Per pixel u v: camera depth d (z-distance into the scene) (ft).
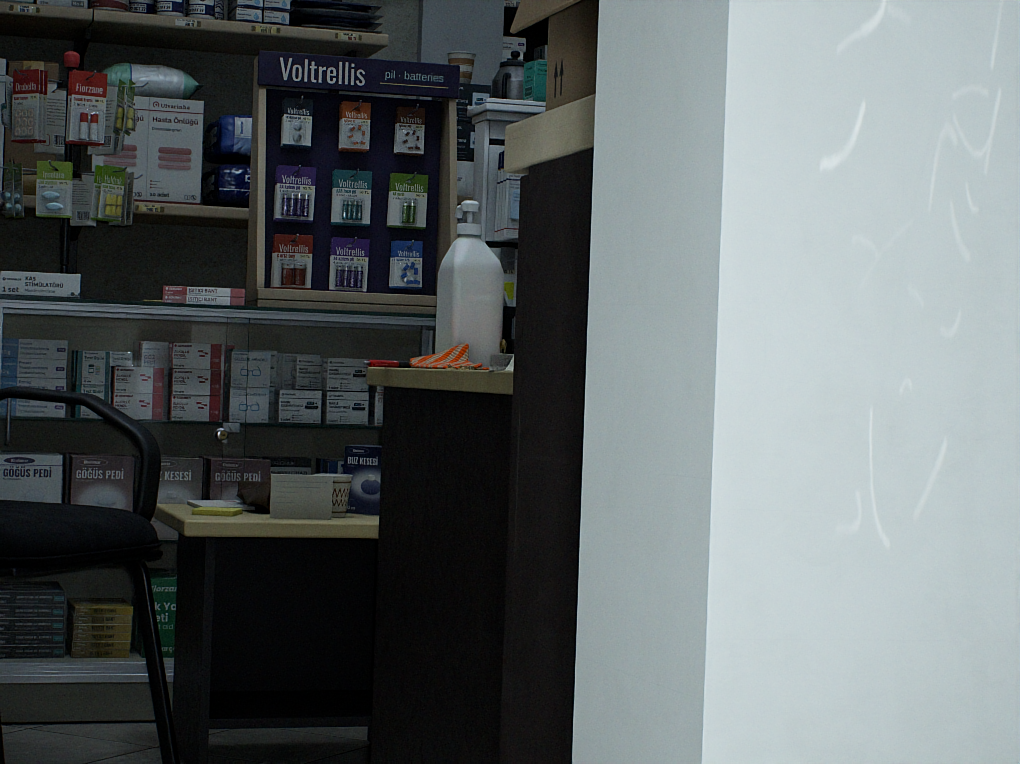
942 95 2.128
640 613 2.234
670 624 2.150
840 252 2.096
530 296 3.950
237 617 13.056
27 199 15.335
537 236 3.920
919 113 2.120
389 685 9.831
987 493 2.150
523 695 3.908
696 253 2.115
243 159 16.105
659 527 2.189
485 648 8.326
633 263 2.291
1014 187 2.155
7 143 15.393
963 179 2.137
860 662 2.108
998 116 2.148
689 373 2.123
